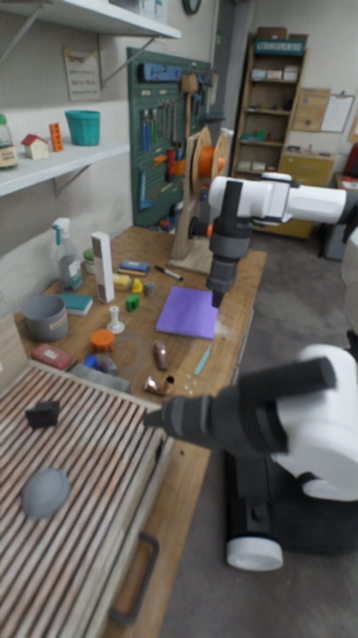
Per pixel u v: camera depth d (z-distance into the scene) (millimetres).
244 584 1138
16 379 578
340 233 3094
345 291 2794
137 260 1230
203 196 2250
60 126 948
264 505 1162
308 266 3140
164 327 896
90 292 1037
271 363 2036
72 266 985
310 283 2875
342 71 2904
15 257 910
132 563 470
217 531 1267
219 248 658
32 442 483
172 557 479
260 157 3539
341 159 3289
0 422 512
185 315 946
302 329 2333
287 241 3606
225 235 642
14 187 584
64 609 336
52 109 902
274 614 1078
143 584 417
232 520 1197
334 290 2798
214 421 373
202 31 1817
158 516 522
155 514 524
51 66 861
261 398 324
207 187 2441
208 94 2167
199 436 404
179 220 1152
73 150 813
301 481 1166
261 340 2211
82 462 462
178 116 1741
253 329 2304
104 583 395
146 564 470
